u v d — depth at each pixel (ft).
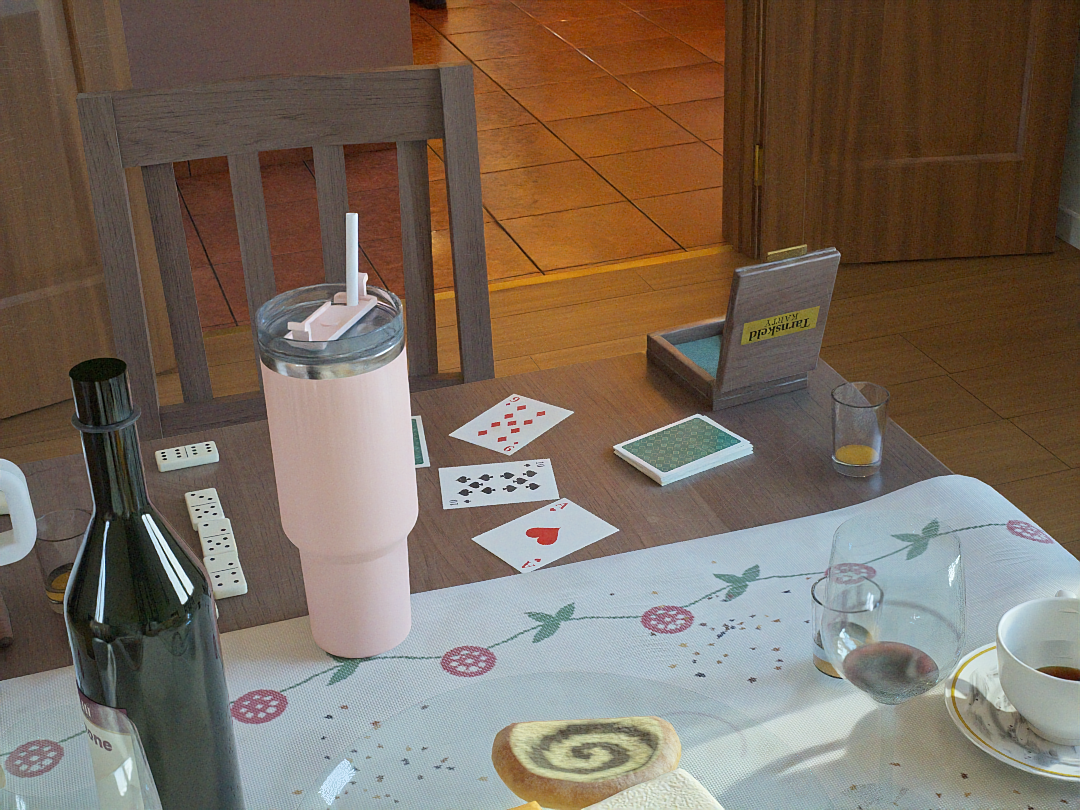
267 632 3.674
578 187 13.421
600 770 2.658
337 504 3.347
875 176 11.460
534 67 16.541
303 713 3.413
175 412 5.995
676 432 4.374
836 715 3.332
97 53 9.622
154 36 13.463
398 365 3.305
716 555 3.880
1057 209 11.627
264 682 3.512
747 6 11.250
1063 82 11.213
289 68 13.920
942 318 10.929
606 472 4.253
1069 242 11.966
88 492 4.266
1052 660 3.330
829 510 4.045
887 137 11.347
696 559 3.868
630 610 3.694
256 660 3.582
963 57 11.117
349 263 3.366
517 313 11.264
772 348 4.439
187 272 5.895
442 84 5.743
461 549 3.952
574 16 18.249
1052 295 11.184
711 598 3.724
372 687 3.482
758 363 4.452
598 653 3.557
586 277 11.770
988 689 3.333
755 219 11.804
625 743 2.721
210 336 11.113
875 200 11.540
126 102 5.600
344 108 5.775
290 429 3.297
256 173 5.822
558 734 2.743
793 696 3.393
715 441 4.322
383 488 3.366
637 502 4.114
